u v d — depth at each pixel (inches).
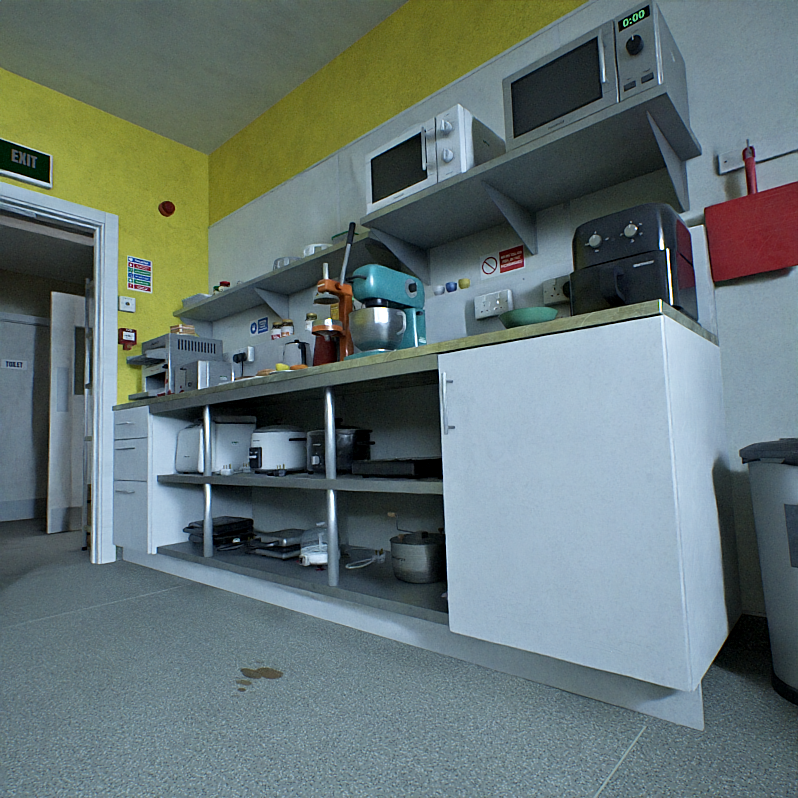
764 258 57.27
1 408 201.07
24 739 44.74
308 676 55.12
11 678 57.24
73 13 96.85
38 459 208.81
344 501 102.80
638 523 43.77
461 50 88.16
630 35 54.77
